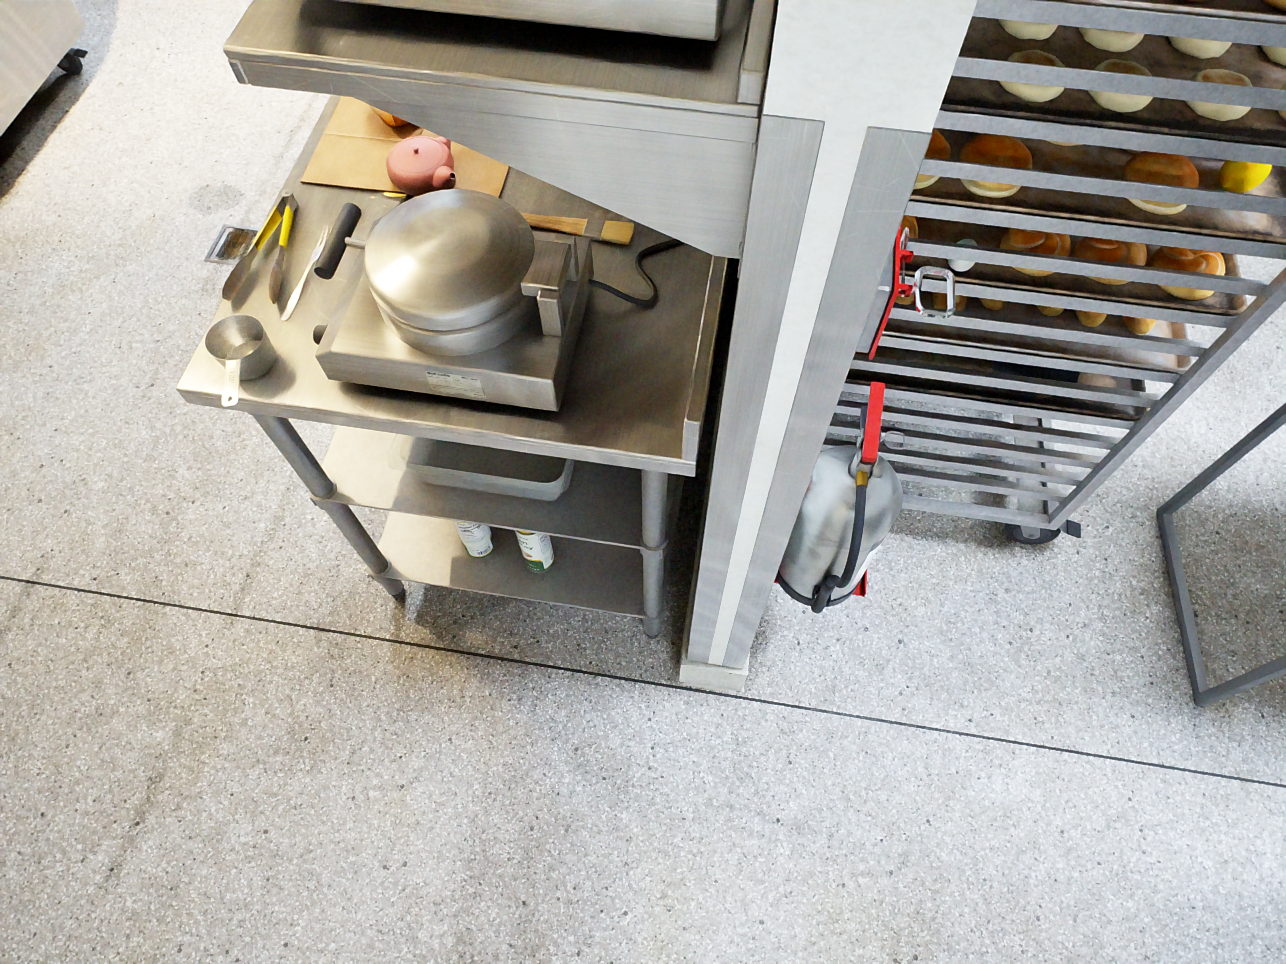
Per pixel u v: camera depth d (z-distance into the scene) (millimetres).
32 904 1692
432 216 1095
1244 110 1092
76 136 2782
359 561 2055
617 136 749
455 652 1946
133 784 1803
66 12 2743
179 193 2657
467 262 1058
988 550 2077
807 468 1022
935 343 1476
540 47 702
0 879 1713
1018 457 1742
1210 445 2227
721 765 1828
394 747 1843
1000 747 1849
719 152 746
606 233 1326
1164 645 1963
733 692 1904
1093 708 1891
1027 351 1465
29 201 2637
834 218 677
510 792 1799
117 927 1673
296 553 2064
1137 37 1157
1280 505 2141
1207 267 1319
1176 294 1347
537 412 1176
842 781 1813
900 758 1837
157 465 2182
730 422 961
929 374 1553
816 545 1445
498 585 1845
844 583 1342
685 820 1774
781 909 1694
